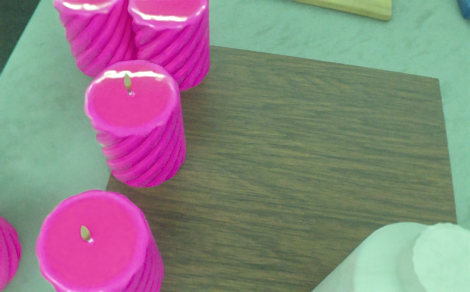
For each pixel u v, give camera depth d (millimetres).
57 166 389
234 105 429
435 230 174
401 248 193
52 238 263
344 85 447
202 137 408
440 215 377
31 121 412
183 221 366
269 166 396
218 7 502
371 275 193
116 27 394
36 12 489
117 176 374
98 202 276
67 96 429
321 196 383
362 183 391
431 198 385
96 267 255
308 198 381
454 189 394
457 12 519
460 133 426
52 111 419
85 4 371
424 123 427
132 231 268
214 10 499
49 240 262
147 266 273
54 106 422
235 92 437
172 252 352
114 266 256
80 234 265
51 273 252
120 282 252
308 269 349
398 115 431
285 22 494
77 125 412
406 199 384
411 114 432
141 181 368
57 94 430
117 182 381
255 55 463
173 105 319
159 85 326
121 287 252
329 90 443
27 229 358
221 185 384
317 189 386
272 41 478
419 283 165
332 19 500
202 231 362
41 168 387
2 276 320
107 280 252
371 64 467
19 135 404
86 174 387
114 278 253
